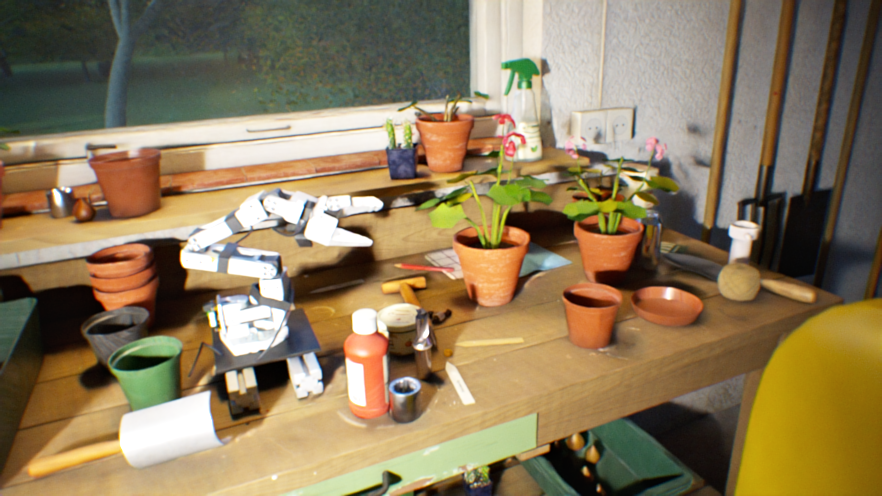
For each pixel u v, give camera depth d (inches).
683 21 62.12
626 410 40.91
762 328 41.89
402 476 34.40
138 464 28.74
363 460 31.08
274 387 36.30
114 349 36.93
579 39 57.67
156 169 41.89
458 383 35.98
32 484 29.00
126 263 40.76
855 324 6.67
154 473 29.47
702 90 66.17
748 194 74.68
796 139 75.19
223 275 49.73
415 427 32.29
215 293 49.47
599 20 57.92
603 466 61.99
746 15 65.40
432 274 51.89
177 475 29.30
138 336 37.73
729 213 74.32
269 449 30.93
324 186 47.68
